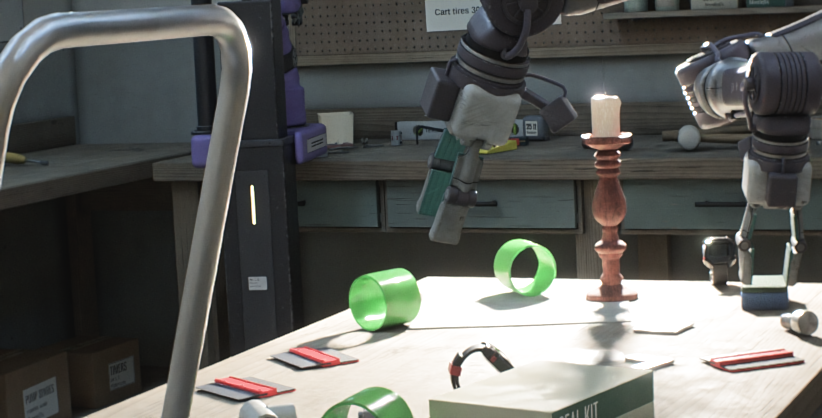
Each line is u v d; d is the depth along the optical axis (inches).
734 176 173.34
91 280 232.52
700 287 105.90
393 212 189.69
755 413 74.58
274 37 174.28
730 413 74.84
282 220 175.24
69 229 230.01
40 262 227.07
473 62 61.30
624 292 102.61
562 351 89.50
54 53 229.60
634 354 86.87
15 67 46.24
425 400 80.29
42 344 227.47
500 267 106.18
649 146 188.78
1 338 219.64
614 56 204.51
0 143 46.34
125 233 233.84
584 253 183.32
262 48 174.16
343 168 190.08
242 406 75.83
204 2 179.84
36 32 46.88
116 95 231.81
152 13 51.77
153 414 80.06
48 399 197.12
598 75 205.55
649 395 72.45
